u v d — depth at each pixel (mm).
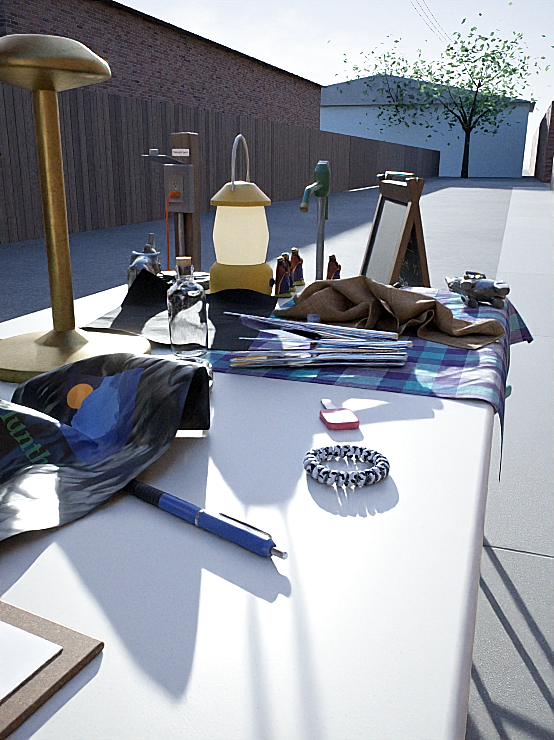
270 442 490
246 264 975
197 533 369
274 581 328
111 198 9422
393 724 245
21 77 577
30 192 7832
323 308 839
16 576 330
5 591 318
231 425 521
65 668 265
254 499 407
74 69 572
